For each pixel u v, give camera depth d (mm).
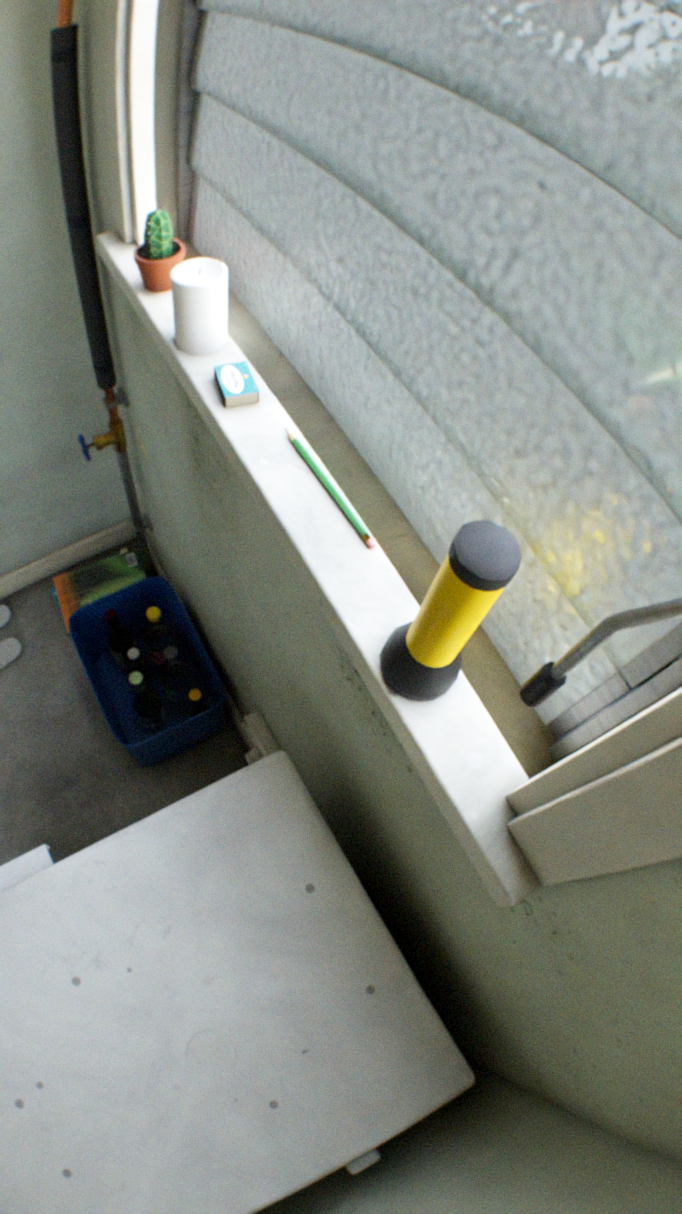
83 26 433
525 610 487
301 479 572
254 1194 673
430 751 502
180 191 611
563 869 435
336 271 469
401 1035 773
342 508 561
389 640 504
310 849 838
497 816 493
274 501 559
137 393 1081
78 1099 680
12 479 1410
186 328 578
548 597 458
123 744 1439
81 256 826
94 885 777
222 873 810
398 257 401
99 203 748
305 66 332
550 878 459
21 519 1555
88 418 1385
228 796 844
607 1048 525
